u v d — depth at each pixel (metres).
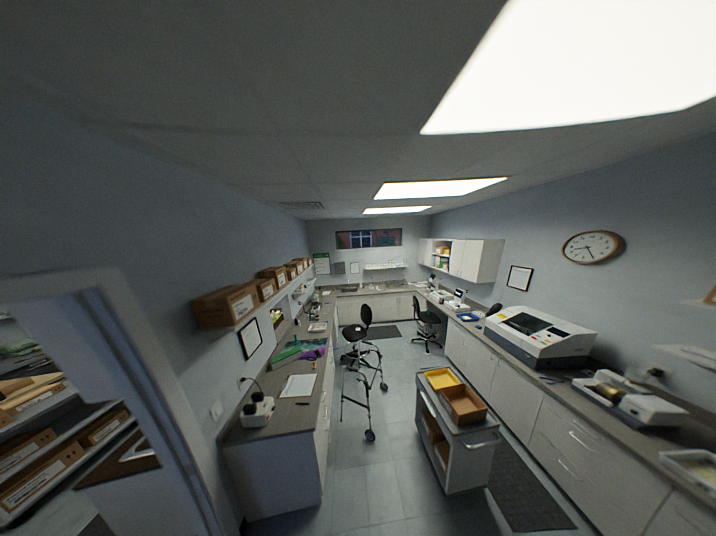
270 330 1.791
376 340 3.333
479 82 0.496
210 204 1.133
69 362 0.810
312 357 1.782
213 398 1.054
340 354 2.995
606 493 1.161
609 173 1.379
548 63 0.473
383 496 1.394
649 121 0.846
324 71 0.444
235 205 1.382
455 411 1.153
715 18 0.459
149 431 0.817
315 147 0.782
